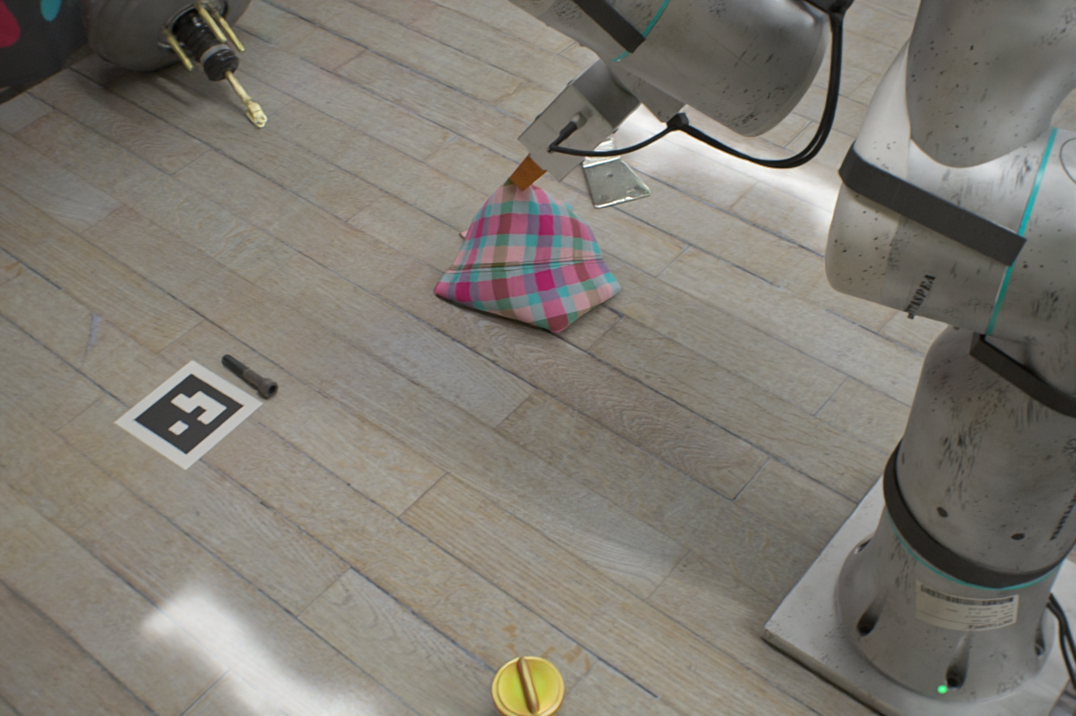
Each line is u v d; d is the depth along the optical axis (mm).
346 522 1058
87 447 1125
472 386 1160
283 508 1071
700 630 976
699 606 990
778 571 1010
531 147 1049
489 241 1203
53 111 1486
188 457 1113
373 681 955
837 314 1208
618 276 1255
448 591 1008
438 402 1148
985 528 794
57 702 952
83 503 1082
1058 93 660
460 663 963
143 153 1423
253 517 1065
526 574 1017
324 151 1414
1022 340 695
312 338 1210
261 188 1372
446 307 1233
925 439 794
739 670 951
